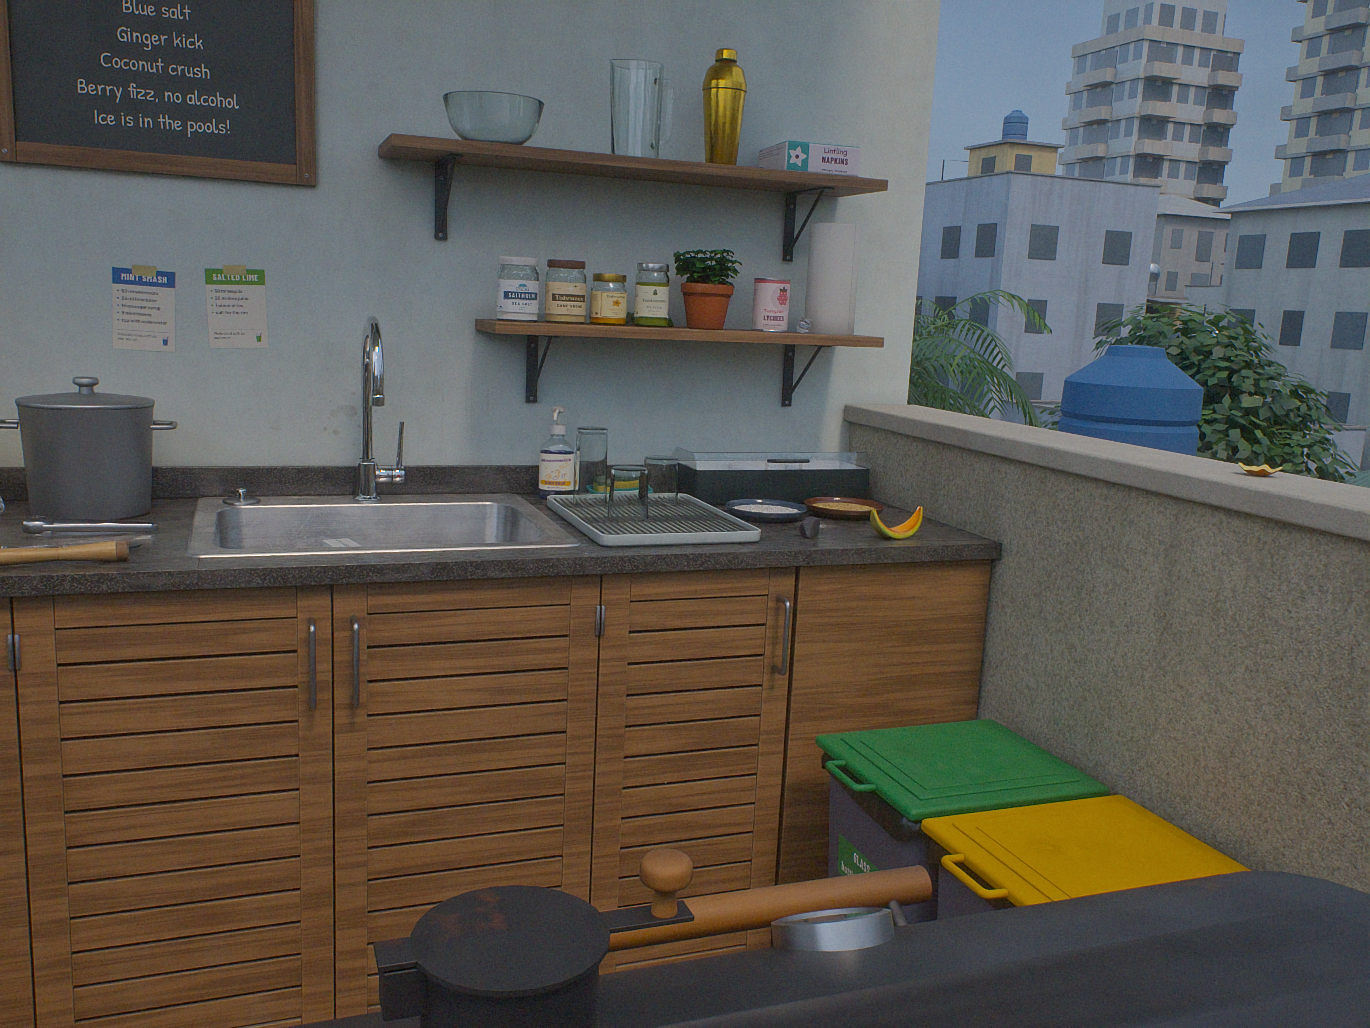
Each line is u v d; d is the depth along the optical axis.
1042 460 2.042
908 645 2.175
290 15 2.156
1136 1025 0.551
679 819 2.079
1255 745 1.649
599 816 2.018
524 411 2.452
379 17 2.212
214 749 1.774
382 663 1.839
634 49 2.389
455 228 2.333
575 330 2.238
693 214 2.499
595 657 1.959
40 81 2.040
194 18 2.103
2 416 2.120
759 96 2.501
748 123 2.503
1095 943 0.623
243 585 1.720
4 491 2.127
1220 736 1.708
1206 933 0.637
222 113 2.147
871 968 0.594
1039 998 0.566
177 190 2.149
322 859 1.861
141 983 1.803
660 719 2.028
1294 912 0.666
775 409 2.654
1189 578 1.757
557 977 0.434
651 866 0.473
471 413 2.414
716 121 2.315
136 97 2.095
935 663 2.204
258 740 1.794
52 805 1.705
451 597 1.854
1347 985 0.594
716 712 2.064
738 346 2.593
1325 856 1.547
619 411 2.525
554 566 1.882
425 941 0.453
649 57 2.403
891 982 0.576
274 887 1.847
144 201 2.134
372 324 2.095
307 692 1.802
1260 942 0.629
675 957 2.129
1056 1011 0.557
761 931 2.181
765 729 2.101
